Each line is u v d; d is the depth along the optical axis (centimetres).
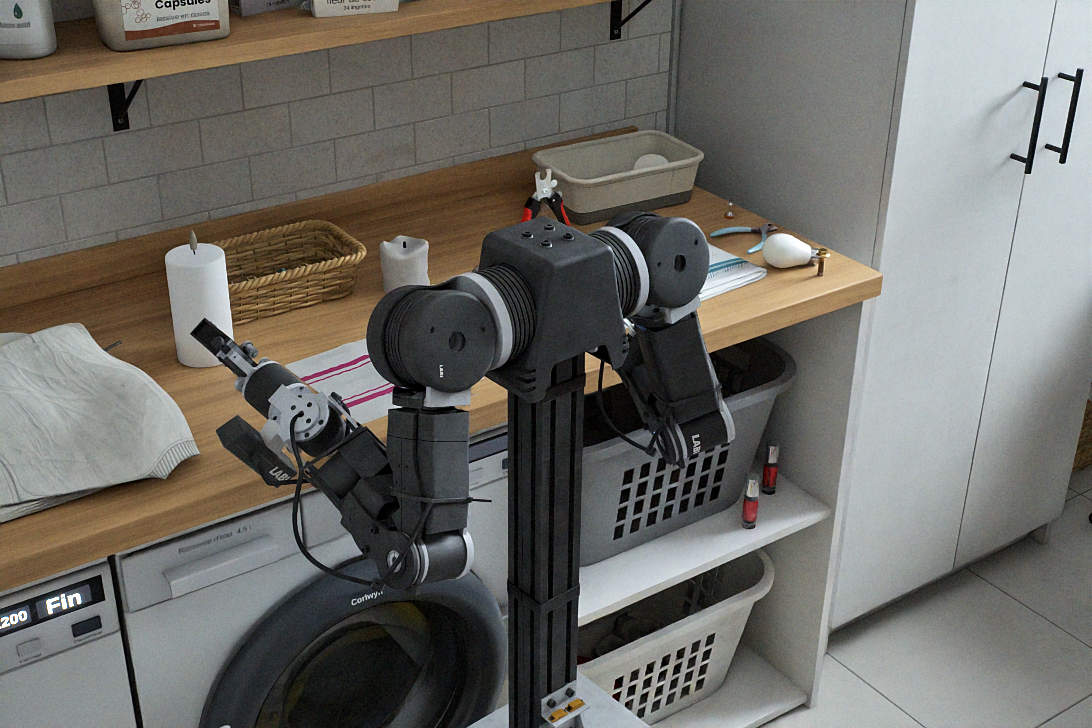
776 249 218.5
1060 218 260.4
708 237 233.2
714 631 250.2
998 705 265.8
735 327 206.0
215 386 187.5
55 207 207.4
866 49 225.1
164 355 195.1
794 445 247.7
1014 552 309.1
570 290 143.9
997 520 291.8
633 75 260.1
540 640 166.8
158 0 182.6
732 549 232.9
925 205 235.9
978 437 274.6
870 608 277.1
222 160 219.7
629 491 247.2
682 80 265.1
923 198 234.8
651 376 163.4
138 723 180.4
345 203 233.7
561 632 168.9
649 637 237.4
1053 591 296.9
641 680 244.8
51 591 161.9
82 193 208.9
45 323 203.4
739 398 224.7
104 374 177.4
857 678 272.2
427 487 138.3
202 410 181.9
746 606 252.2
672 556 231.1
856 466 254.9
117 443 167.9
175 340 192.5
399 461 140.1
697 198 248.5
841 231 240.7
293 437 150.5
